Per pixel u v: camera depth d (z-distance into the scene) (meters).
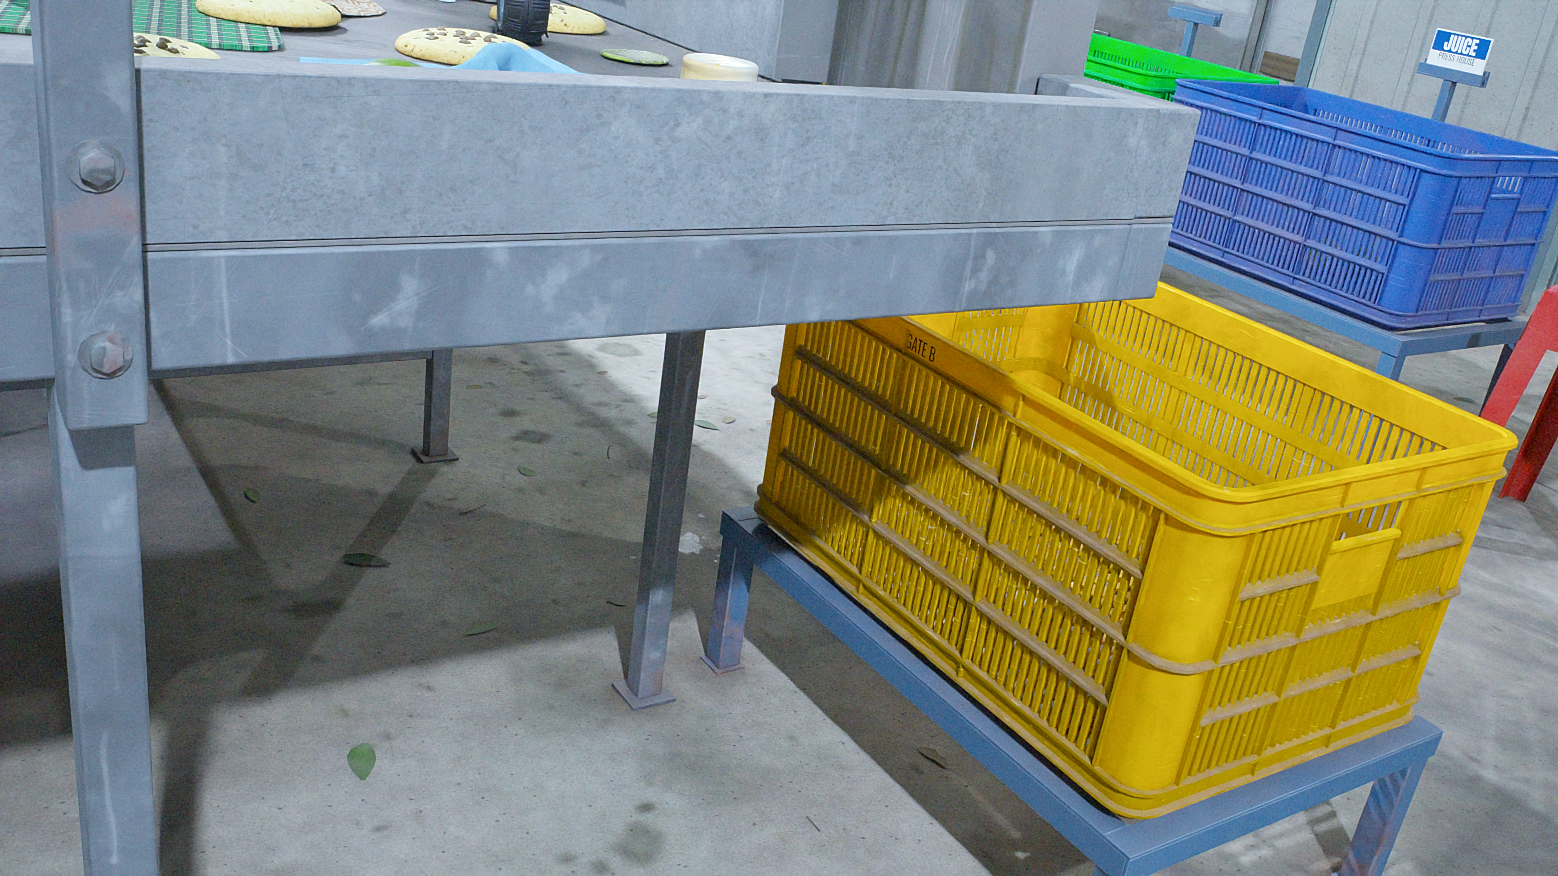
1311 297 2.443
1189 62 3.084
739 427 2.313
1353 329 2.358
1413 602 1.226
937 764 1.508
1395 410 1.313
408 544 1.789
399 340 0.620
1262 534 1.052
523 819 1.328
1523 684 1.868
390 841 1.273
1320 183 2.390
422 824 1.300
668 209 0.671
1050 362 1.697
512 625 1.645
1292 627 1.133
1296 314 2.449
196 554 1.690
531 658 1.586
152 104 0.525
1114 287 0.877
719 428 2.297
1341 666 1.207
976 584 1.241
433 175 0.598
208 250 0.559
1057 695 1.166
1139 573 1.069
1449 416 1.268
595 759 1.430
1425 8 4.093
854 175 0.725
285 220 0.570
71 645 0.602
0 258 0.517
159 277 0.552
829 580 1.442
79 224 0.499
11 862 1.179
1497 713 1.785
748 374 2.555
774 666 1.644
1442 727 1.733
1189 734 1.105
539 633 1.637
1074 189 0.821
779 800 1.411
